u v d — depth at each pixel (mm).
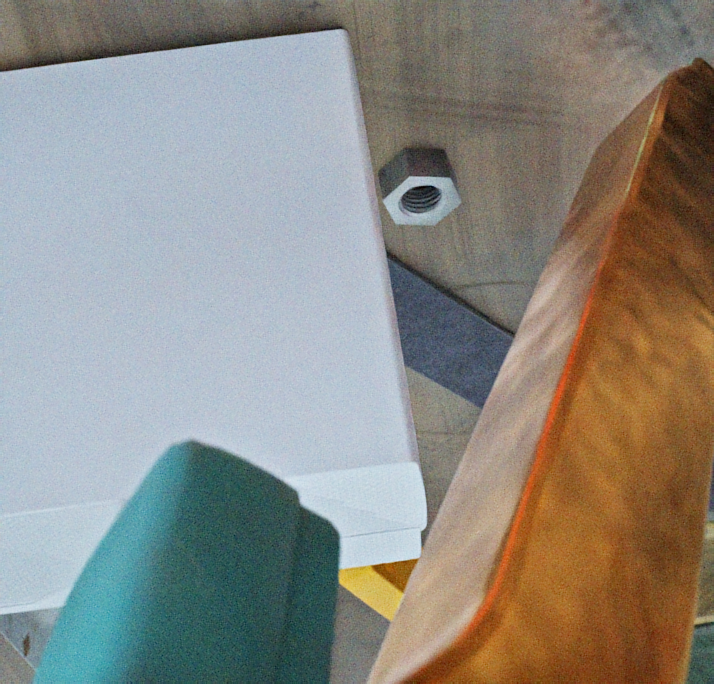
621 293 125
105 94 486
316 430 402
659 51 534
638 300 126
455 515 105
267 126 473
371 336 420
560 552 89
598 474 99
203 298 432
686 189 157
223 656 63
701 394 121
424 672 74
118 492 394
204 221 450
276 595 68
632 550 95
